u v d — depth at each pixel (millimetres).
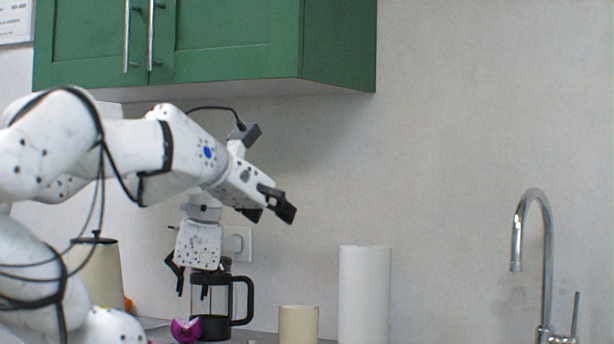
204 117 2499
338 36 2090
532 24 2041
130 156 1307
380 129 2230
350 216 2267
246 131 1589
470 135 2113
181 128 1372
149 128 1330
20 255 1134
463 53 2125
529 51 2044
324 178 2306
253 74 2013
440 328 2139
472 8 2115
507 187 2065
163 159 1324
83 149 1168
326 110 2307
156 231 2577
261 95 2367
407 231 2188
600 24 1960
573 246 1984
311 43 1997
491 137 2087
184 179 1389
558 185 2004
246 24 2036
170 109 1455
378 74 2236
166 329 2366
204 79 2081
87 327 1249
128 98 2504
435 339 2145
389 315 2063
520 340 2040
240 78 2031
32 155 1087
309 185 2328
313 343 2127
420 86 2179
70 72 2301
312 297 2316
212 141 1511
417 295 2171
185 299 2521
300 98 2346
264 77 1999
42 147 1102
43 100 1165
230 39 2057
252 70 2015
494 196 2080
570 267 1986
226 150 1537
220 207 2117
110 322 1246
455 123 2132
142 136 1318
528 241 2037
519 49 2056
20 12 2884
